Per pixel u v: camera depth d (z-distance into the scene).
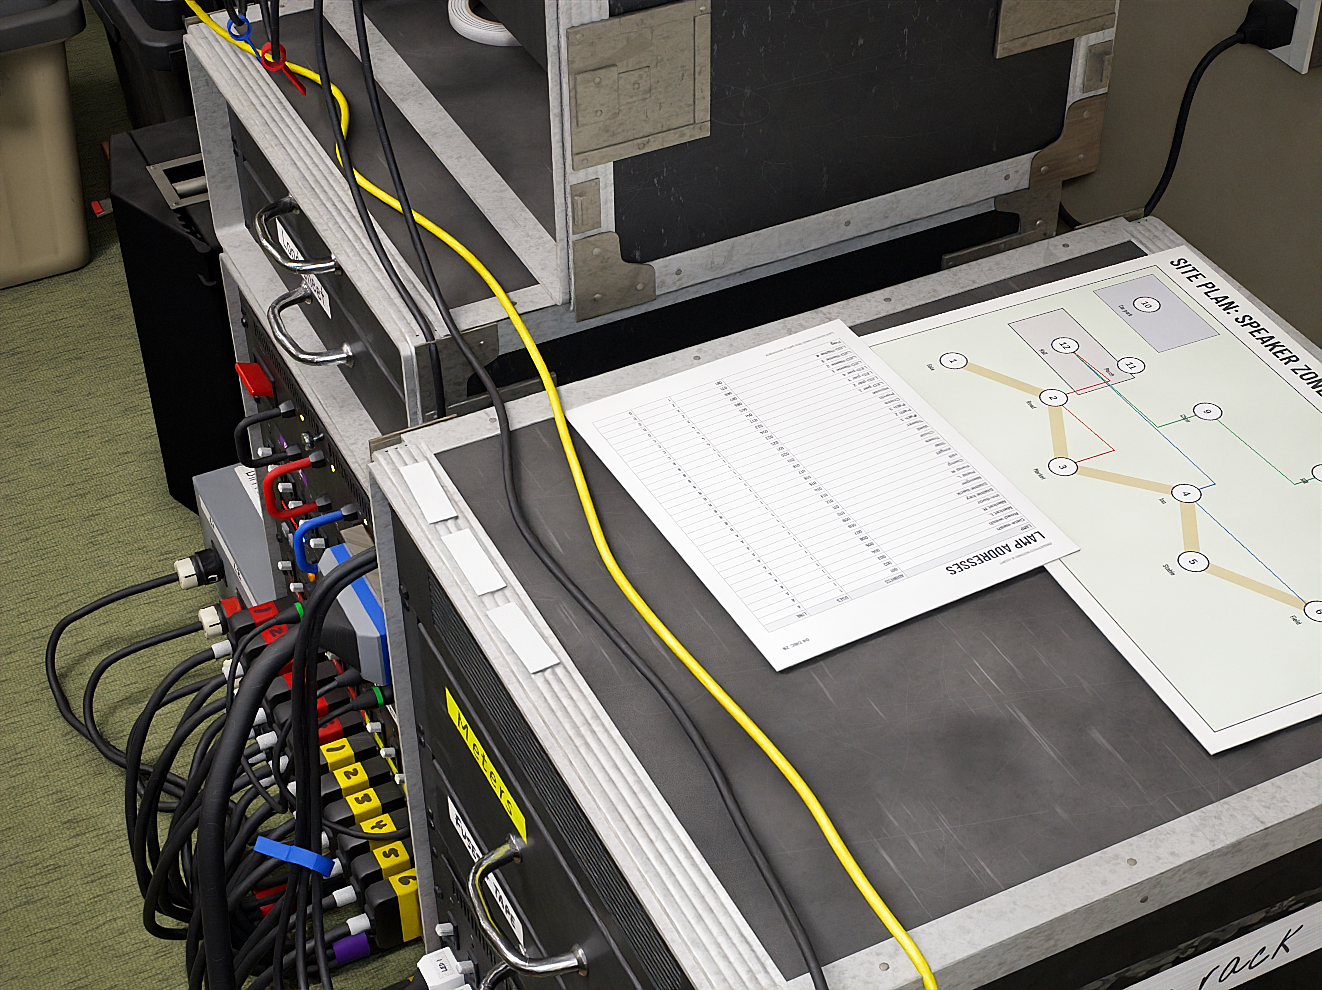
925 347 1.514
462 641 1.388
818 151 1.552
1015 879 1.157
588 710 1.252
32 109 3.089
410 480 1.408
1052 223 1.737
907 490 1.394
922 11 1.521
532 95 1.759
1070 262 1.599
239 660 2.208
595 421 1.453
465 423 1.458
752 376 1.489
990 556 1.345
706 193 1.528
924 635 1.300
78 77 3.737
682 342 1.638
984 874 1.160
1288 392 1.471
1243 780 1.209
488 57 1.807
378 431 1.789
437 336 1.536
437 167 1.705
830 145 1.554
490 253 1.612
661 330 1.622
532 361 1.583
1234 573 1.333
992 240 1.722
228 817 2.438
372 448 1.446
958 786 1.208
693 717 1.250
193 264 2.519
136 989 2.272
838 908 1.143
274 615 2.053
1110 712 1.250
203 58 1.850
